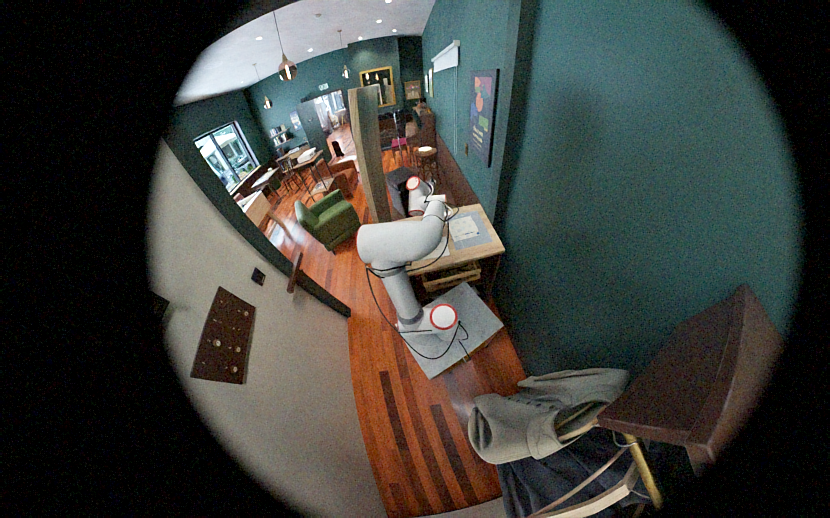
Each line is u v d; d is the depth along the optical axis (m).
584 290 0.598
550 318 0.865
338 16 0.975
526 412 0.379
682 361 0.127
